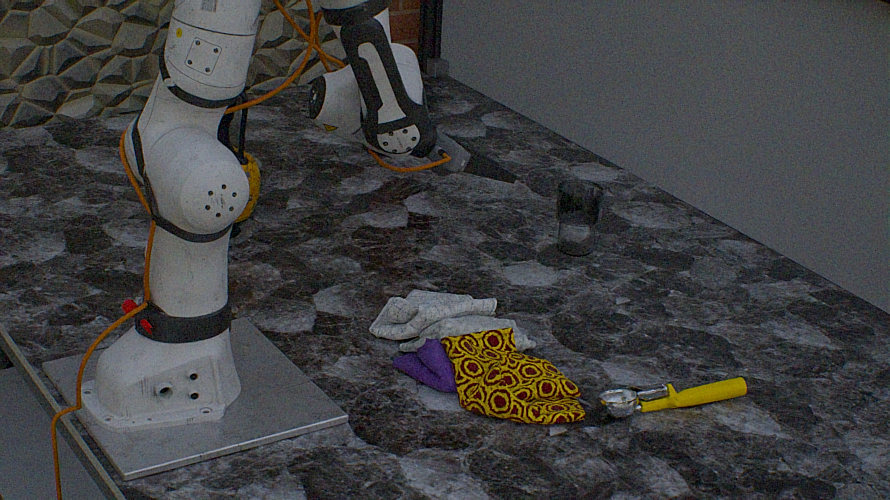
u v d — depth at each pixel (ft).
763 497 6.164
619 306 7.777
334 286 7.836
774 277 8.201
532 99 10.371
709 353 7.337
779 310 7.819
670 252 8.446
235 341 7.139
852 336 7.576
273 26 10.946
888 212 7.713
